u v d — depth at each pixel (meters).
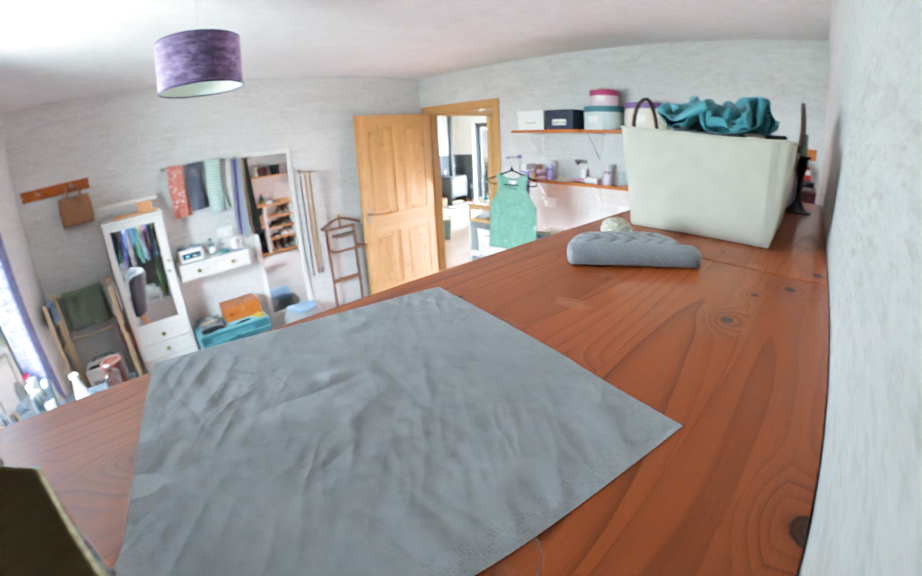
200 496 0.213
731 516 0.183
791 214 1.001
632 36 2.249
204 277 3.125
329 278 4.003
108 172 2.389
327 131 3.588
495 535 0.193
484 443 0.262
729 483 0.205
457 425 0.281
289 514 0.206
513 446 0.258
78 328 2.324
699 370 0.323
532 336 0.404
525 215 2.855
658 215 0.801
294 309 3.451
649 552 0.173
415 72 3.663
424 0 1.646
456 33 2.290
